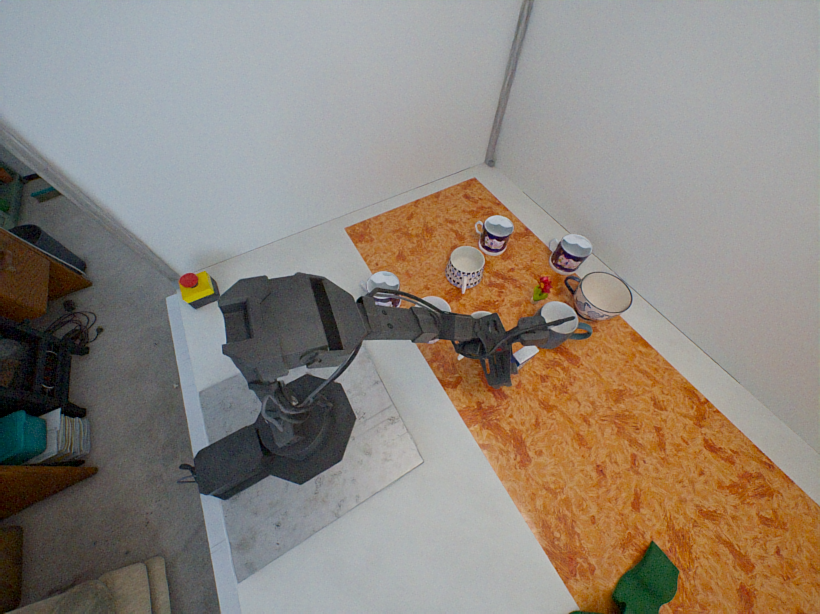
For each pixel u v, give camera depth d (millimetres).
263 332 258
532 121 872
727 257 609
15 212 2108
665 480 590
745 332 637
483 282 831
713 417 651
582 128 754
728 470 599
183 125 585
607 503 570
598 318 707
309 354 266
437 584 511
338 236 918
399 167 929
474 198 1006
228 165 680
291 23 551
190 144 614
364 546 537
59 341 1464
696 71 532
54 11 418
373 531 548
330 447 595
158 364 1571
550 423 643
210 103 580
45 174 528
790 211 506
